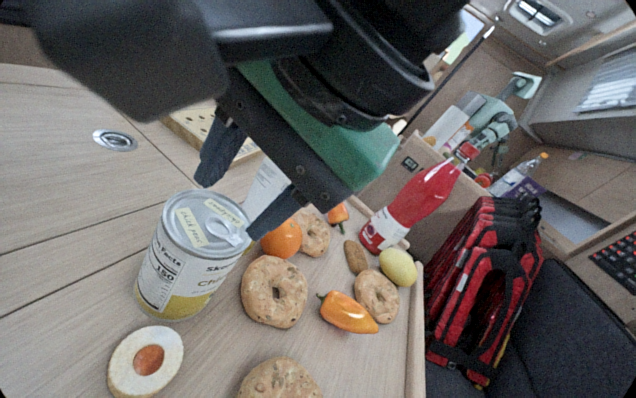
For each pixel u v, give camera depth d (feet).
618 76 4.656
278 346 0.893
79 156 0.991
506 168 8.876
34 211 0.764
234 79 0.300
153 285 0.663
